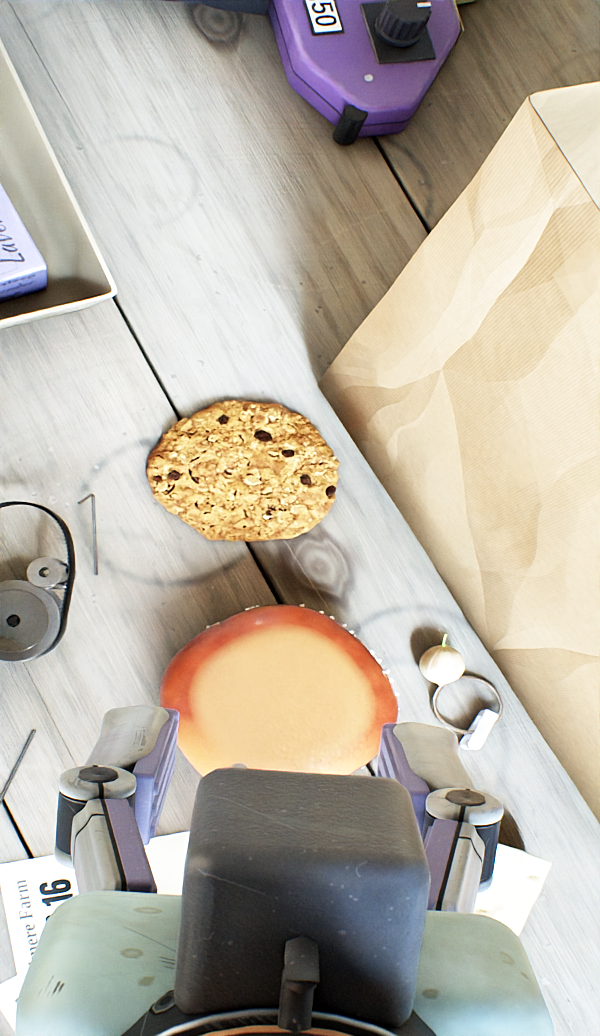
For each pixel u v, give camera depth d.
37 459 0.619
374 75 0.653
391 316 0.518
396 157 0.683
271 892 0.127
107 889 0.177
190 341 0.644
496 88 0.701
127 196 0.656
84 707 0.596
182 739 0.557
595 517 0.450
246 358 0.646
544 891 0.607
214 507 0.615
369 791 0.145
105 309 0.641
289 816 0.136
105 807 0.202
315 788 0.144
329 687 0.561
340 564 0.629
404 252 0.671
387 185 0.678
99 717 0.596
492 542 0.547
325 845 0.130
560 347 0.406
